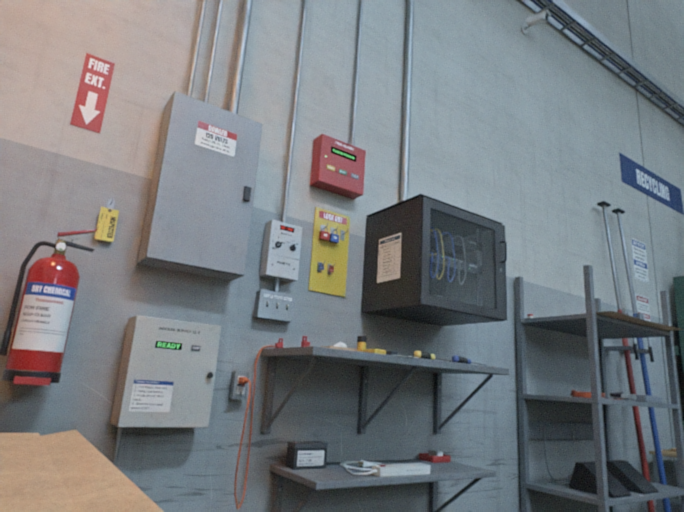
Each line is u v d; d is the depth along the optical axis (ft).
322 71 8.070
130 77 6.223
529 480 8.929
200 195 5.990
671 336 10.035
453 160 9.591
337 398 7.134
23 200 5.314
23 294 4.840
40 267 4.861
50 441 3.547
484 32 11.000
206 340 5.745
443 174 9.348
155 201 5.680
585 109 13.115
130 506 1.893
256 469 6.263
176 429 5.797
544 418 9.797
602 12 14.846
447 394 8.399
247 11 7.146
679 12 18.957
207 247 5.925
